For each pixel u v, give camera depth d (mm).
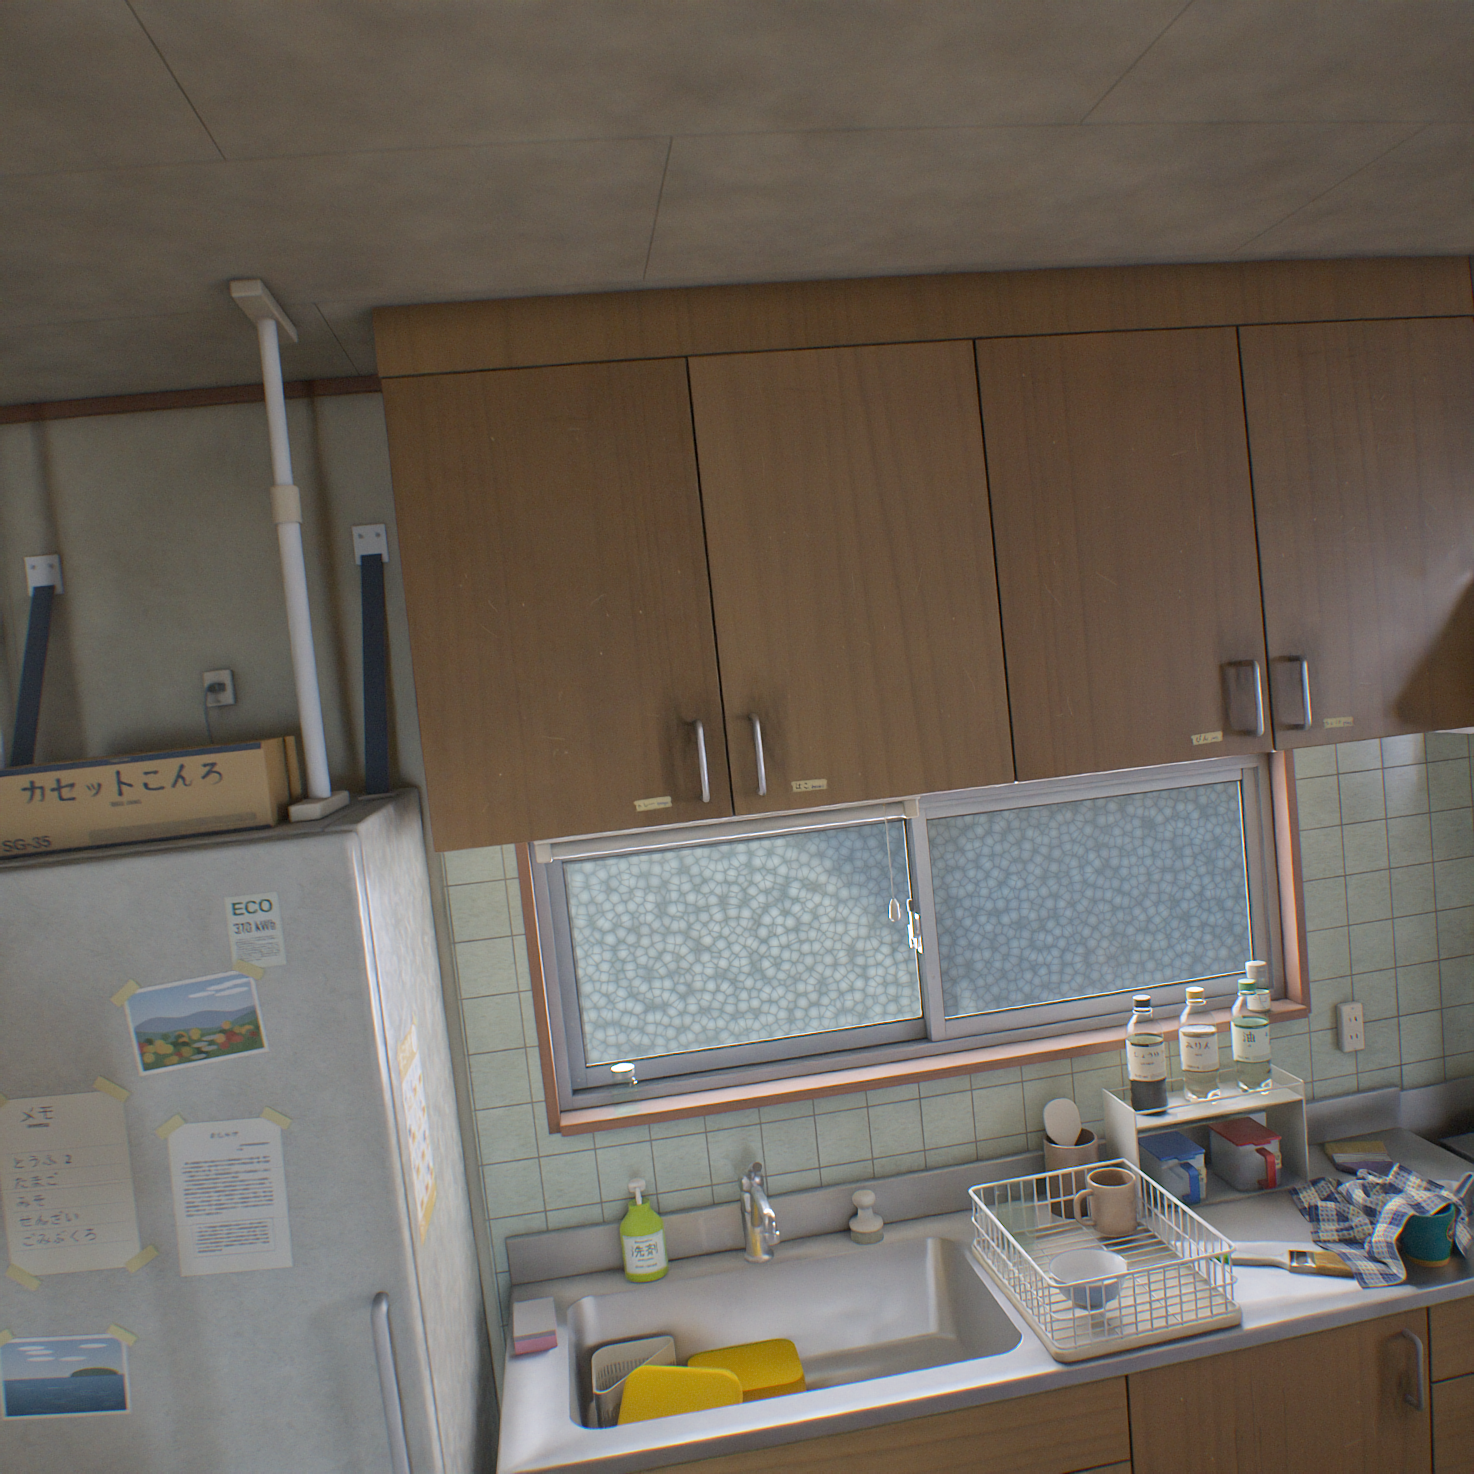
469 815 1722
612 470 1734
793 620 1780
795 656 1782
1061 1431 1696
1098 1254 1848
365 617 1980
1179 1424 1723
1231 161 1453
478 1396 1867
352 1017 1386
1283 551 1890
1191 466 1862
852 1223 2140
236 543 2012
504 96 1124
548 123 1189
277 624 2027
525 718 1728
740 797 1777
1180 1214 1902
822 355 1772
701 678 1763
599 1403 1883
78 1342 1352
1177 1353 1707
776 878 2272
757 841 2264
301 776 2041
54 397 1922
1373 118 1353
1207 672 1878
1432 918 2359
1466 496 1935
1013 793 2273
